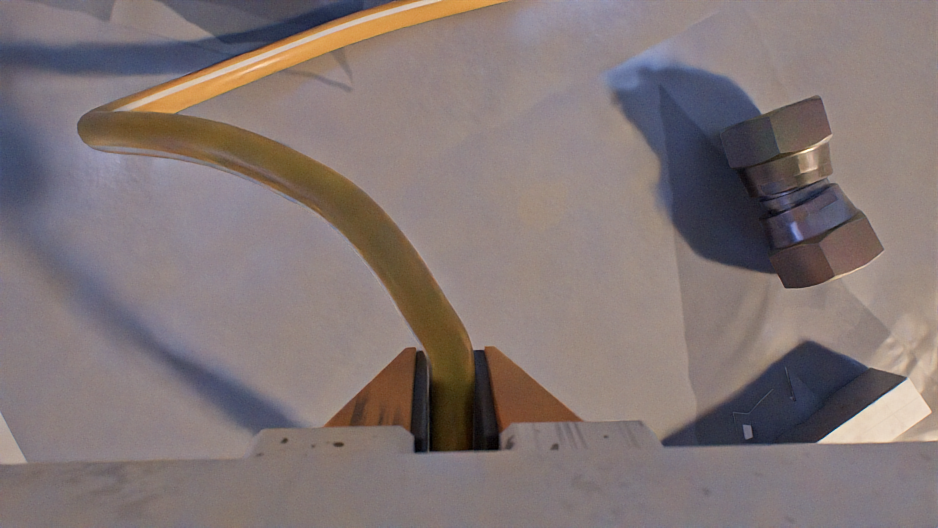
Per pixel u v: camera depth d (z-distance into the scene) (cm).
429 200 18.6
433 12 17.8
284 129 18.4
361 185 18.5
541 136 18.6
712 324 19.0
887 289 19.1
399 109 18.5
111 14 18.2
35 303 18.3
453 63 18.5
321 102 18.4
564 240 18.8
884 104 18.9
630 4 18.6
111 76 18.2
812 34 18.8
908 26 18.9
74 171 18.2
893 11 18.9
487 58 18.5
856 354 19.1
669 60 18.7
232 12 18.3
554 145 18.7
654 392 19.0
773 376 19.0
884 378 18.1
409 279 9.1
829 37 18.8
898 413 17.5
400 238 9.2
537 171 18.7
